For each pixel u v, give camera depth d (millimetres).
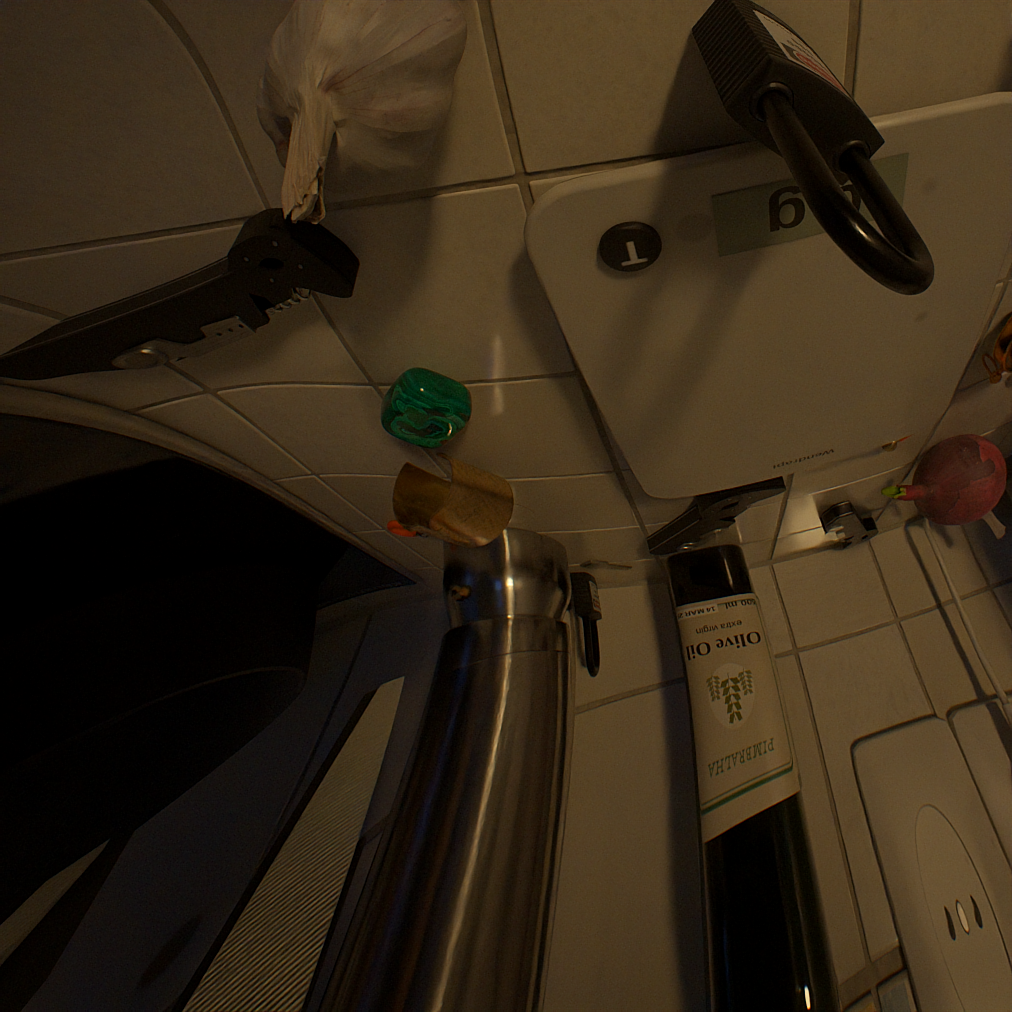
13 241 150
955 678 372
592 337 196
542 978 225
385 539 335
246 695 352
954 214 197
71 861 343
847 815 333
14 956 64
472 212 181
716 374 221
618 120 173
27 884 341
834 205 95
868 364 240
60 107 129
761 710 294
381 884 225
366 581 367
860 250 92
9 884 341
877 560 458
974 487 309
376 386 224
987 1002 308
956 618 400
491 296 202
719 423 244
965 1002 307
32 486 210
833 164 138
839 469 348
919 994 305
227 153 147
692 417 237
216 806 370
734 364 219
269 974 54
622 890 322
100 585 268
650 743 352
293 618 303
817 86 127
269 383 214
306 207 83
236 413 223
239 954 56
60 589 259
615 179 162
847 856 326
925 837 327
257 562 300
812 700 364
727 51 138
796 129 111
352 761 65
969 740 348
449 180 172
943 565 411
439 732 242
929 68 183
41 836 345
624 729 357
